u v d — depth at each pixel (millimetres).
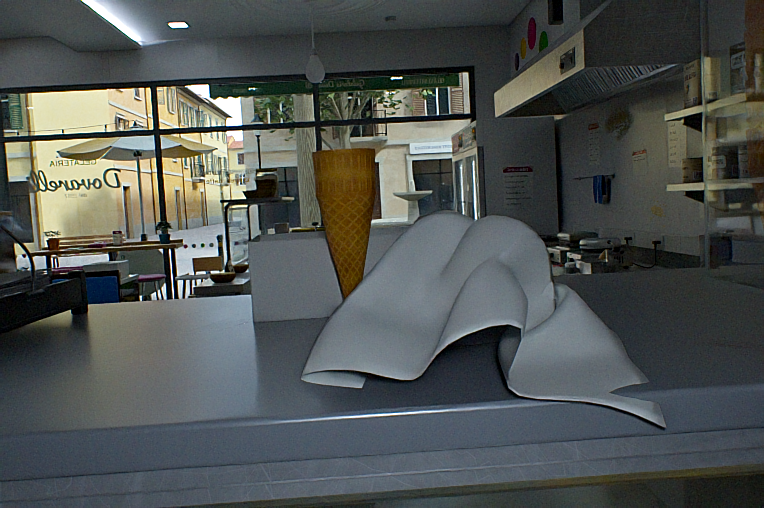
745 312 470
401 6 6497
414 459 301
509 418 299
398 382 340
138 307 663
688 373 327
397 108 26152
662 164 4031
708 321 446
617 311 500
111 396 343
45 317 567
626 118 4503
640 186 4350
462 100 27801
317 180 500
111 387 361
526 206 5890
